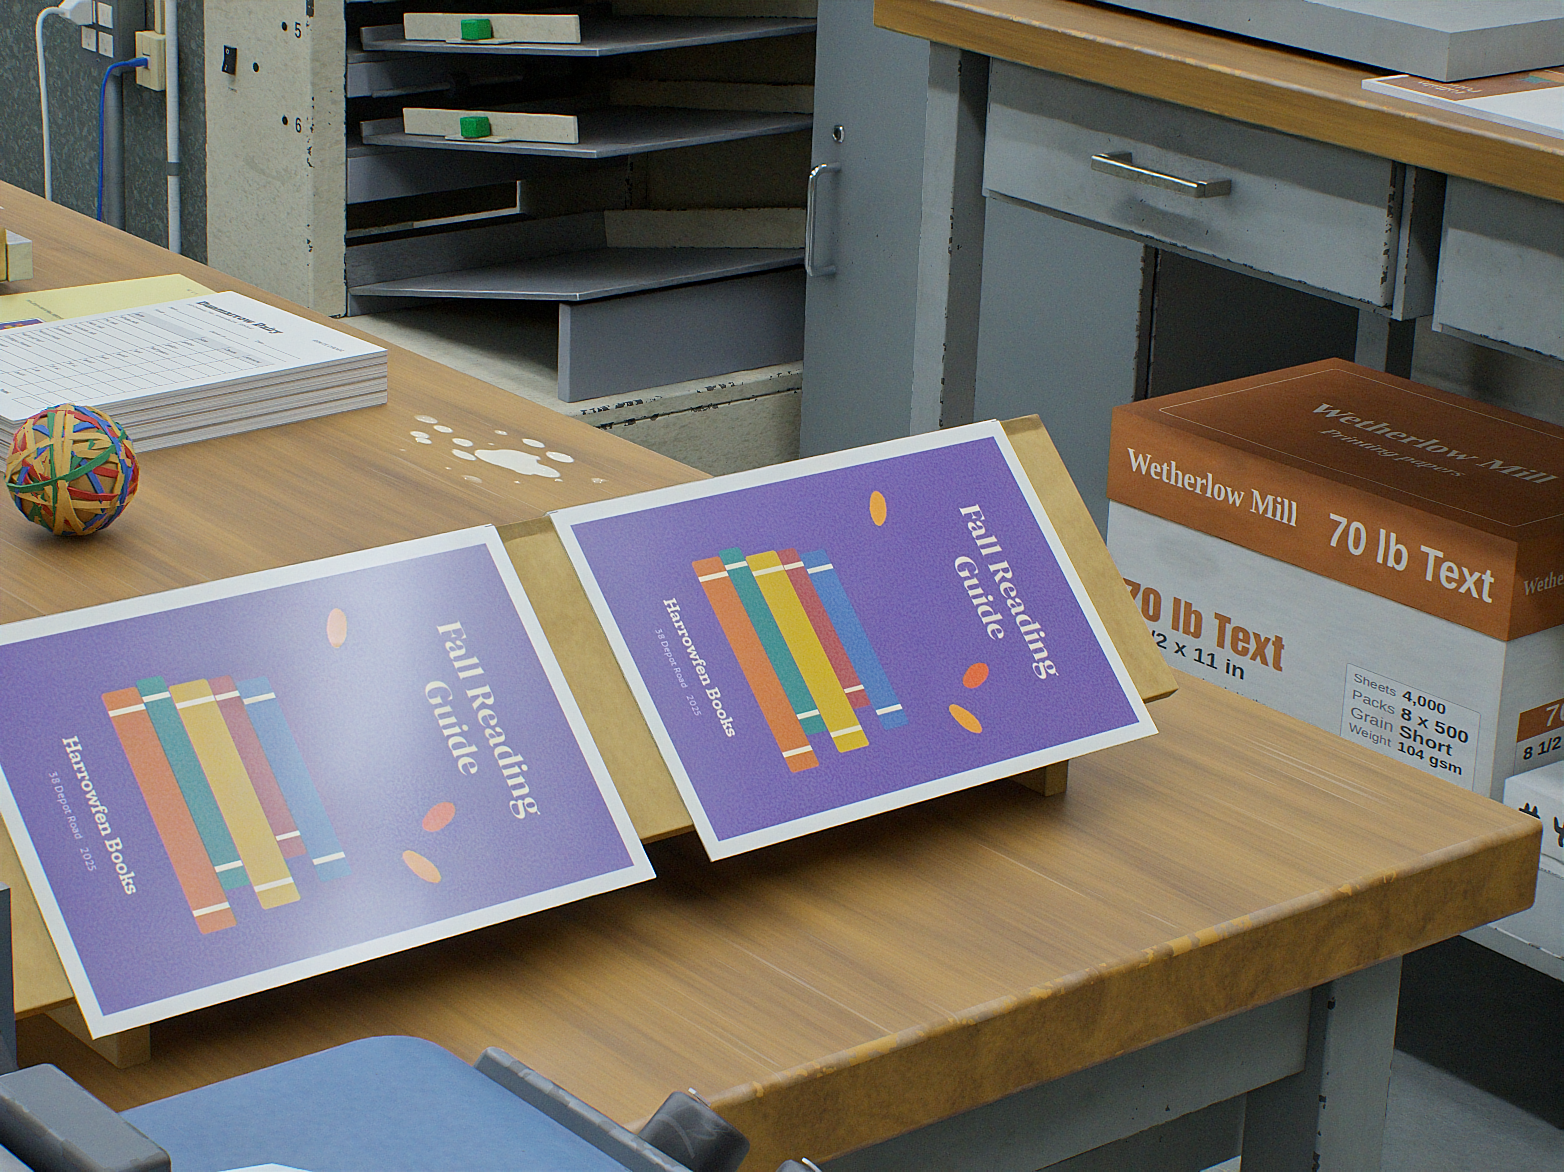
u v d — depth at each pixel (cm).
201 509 169.3
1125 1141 144.5
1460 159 262.4
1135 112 292.7
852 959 125.9
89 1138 64.7
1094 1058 126.9
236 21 410.6
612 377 387.1
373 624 124.5
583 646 128.6
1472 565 297.5
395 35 406.6
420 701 123.9
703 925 128.0
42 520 163.1
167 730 118.6
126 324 188.1
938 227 313.7
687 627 131.1
